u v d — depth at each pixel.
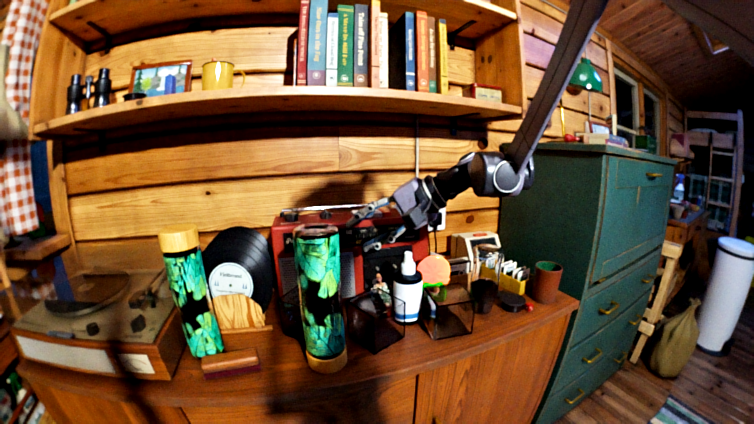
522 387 0.576
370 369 0.408
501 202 0.977
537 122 0.265
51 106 0.319
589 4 0.150
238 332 0.474
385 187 0.812
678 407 0.628
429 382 0.449
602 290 0.689
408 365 0.417
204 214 0.649
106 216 0.537
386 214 0.625
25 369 0.154
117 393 0.245
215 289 0.479
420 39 0.591
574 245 0.668
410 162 0.825
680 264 1.480
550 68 0.226
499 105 0.649
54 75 0.303
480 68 0.814
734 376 0.544
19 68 0.195
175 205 0.616
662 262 1.439
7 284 0.234
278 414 0.359
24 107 0.247
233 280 0.493
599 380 0.915
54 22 0.233
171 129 0.581
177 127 0.583
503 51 0.703
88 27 0.342
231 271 0.493
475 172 0.361
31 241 0.368
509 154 0.339
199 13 0.509
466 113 0.749
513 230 0.904
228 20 0.569
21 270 0.388
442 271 0.603
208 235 0.667
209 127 0.629
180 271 0.346
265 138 0.674
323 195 0.755
